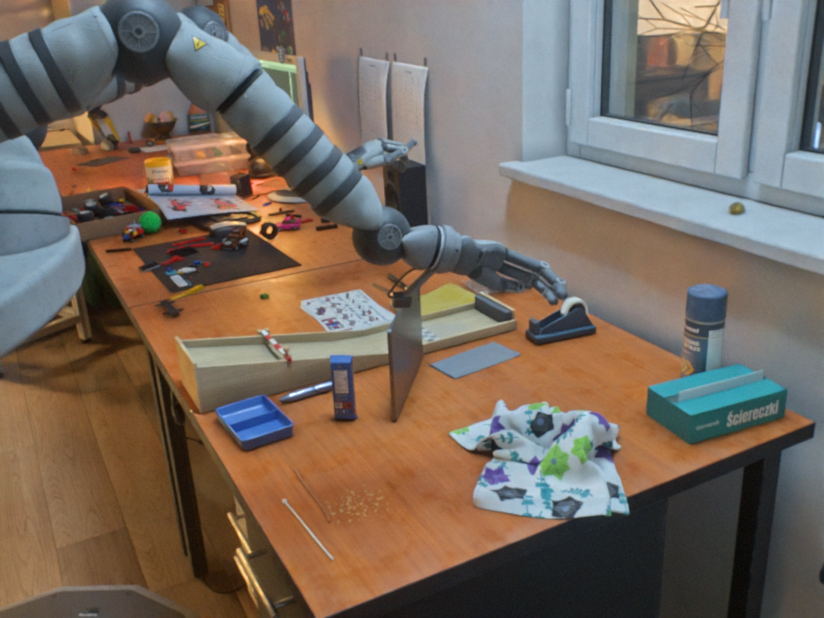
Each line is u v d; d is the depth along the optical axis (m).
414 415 1.387
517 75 1.874
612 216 1.687
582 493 1.132
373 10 2.438
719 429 1.277
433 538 1.080
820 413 1.337
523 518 1.111
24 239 1.272
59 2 4.151
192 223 2.575
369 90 2.544
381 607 0.990
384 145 1.851
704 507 1.626
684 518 1.686
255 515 1.146
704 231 1.408
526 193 1.940
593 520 1.124
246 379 1.446
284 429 1.327
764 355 1.414
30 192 1.288
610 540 1.276
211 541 2.300
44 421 2.998
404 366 1.419
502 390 1.456
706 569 1.659
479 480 1.183
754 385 1.323
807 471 1.385
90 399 3.143
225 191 2.798
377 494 1.179
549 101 1.912
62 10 4.112
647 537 1.318
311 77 2.983
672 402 1.284
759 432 1.285
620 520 1.273
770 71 1.405
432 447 1.290
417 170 2.254
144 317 1.866
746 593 1.424
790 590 1.474
